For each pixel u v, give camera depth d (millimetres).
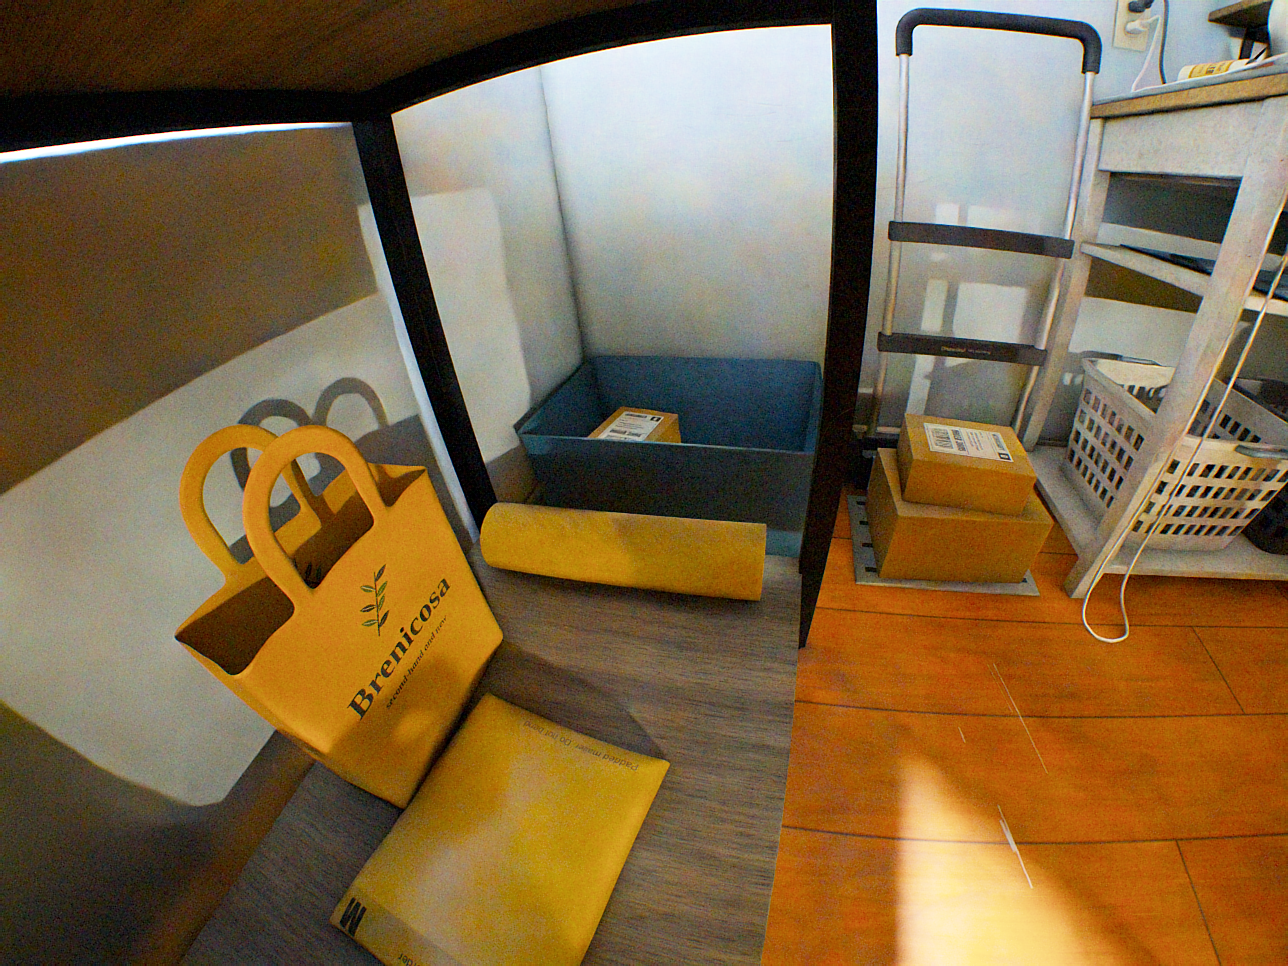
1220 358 369
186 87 223
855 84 289
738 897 300
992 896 353
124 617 277
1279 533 526
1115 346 781
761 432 1154
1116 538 582
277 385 429
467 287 734
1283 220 484
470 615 497
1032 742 494
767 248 942
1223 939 220
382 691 358
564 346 1110
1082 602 662
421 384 659
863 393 1065
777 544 859
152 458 305
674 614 578
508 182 797
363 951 261
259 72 252
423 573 419
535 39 330
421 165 580
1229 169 312
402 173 464
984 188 723
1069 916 306
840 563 857
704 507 852
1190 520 559
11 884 151
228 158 322
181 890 274
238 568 317
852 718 595
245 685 236
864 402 1077
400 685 381
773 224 908
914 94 670
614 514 612
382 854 313
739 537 546
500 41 336
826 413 468
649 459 817
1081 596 666
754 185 871
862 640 705
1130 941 260
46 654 212
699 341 1117
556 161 945
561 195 992
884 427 1090
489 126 709
